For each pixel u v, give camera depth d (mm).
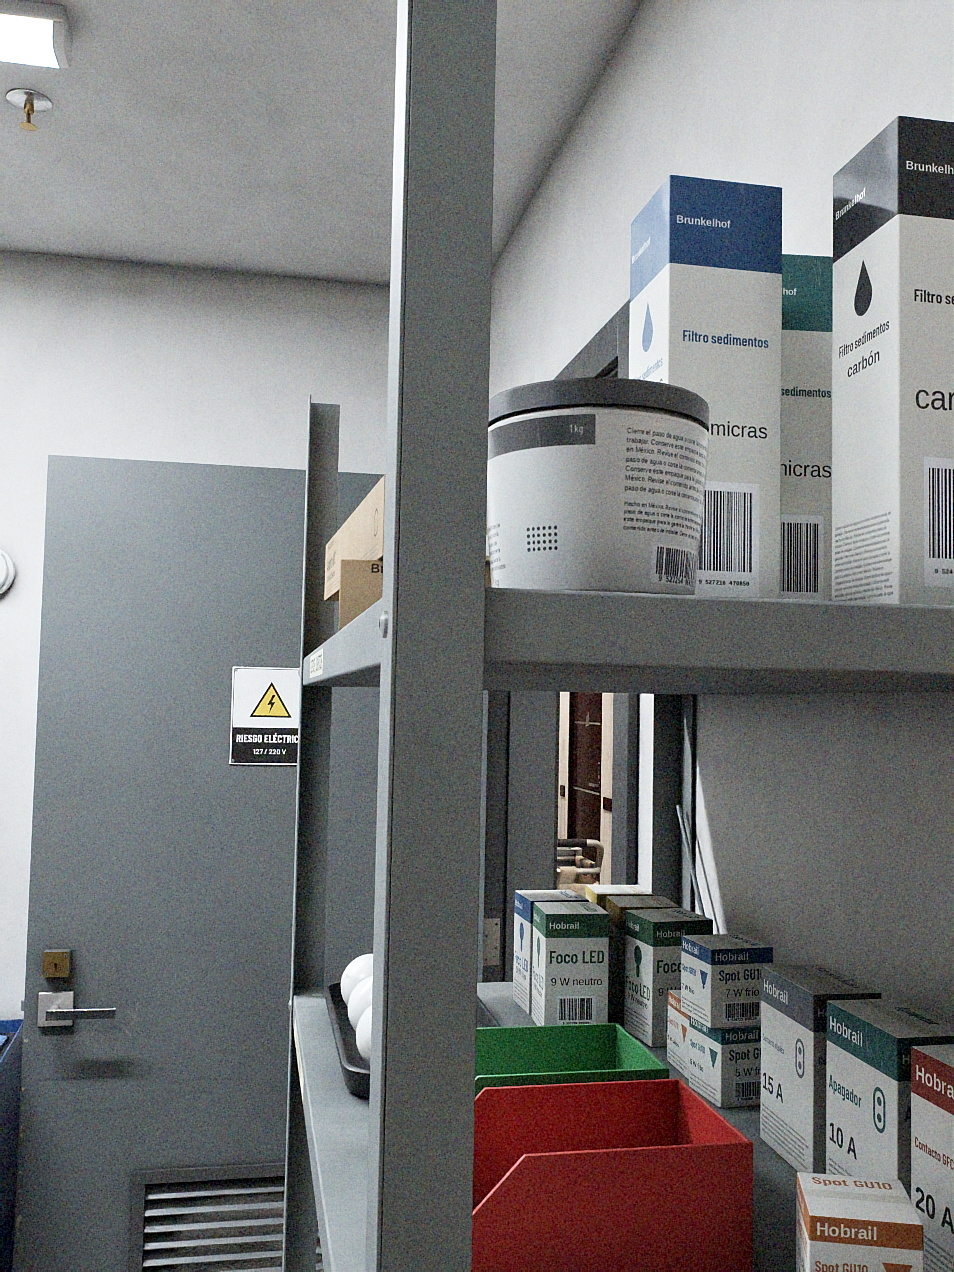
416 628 437
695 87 1395
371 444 2693
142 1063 2280
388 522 458
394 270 465
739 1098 907
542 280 2135
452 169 450
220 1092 2306
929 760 870
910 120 588
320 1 1620
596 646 453
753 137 1223
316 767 1274
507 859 2487
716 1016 907
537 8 1626
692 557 534
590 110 1851
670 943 1071
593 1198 616
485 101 454
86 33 1710
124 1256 2254
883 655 477
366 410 2695
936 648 482
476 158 452
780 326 666
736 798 1212
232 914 2329
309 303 2683
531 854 2498
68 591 2302
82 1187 2246
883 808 931
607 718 8400
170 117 1953
